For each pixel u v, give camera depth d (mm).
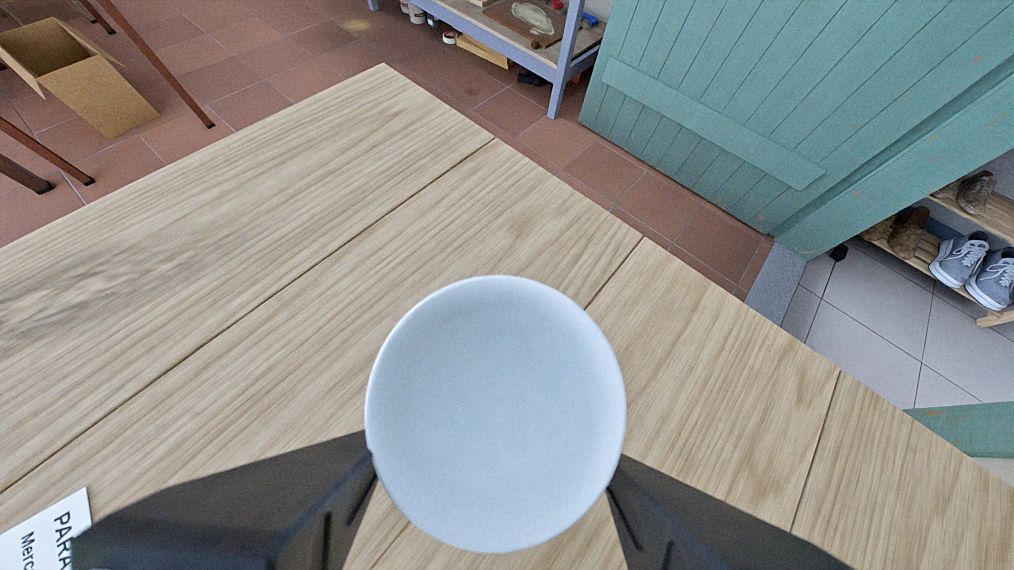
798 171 1110
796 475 165
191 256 192
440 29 1906
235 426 154
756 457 167
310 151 239
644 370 184
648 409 174
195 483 52
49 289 176
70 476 139
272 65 1621
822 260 1332
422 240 211
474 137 261
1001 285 1163
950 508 163
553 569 139
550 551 142
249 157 232
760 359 193
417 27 1896
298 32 1775
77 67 1140
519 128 1552
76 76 1150
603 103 1438
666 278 214
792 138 1071
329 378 168
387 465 77
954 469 172
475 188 236
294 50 1695
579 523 148
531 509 82
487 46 1737
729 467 164
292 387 164
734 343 196
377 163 239
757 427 174
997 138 799
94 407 152
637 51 1206
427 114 269
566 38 1282
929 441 178
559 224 227
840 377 192
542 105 1649
